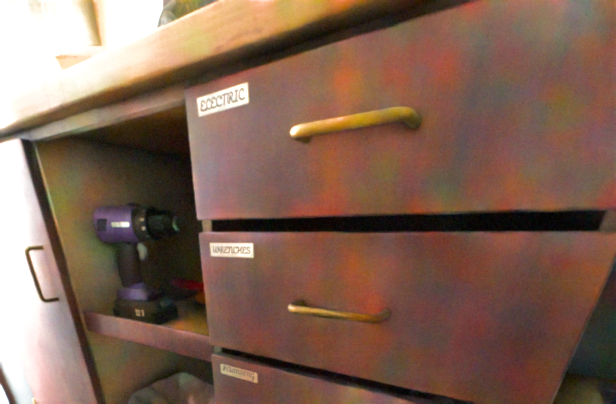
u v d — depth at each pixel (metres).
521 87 0.238
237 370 0.506
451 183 0.280
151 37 0.361
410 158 0.288
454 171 0.276
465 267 0.298
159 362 0.934
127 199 0.743
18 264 0.750
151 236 0.643
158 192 0.801
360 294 0.359
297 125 0.297
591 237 0.248
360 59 0.280
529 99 0.238
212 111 0.367
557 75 0.227
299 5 0.280
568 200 0.247
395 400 0.386
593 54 0.215
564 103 0.230
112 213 0.640
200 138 0.388
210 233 0.434
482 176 0.268
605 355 0.634
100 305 0.753
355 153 0.309
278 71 0.317
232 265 0.434
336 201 0.335
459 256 0.297
